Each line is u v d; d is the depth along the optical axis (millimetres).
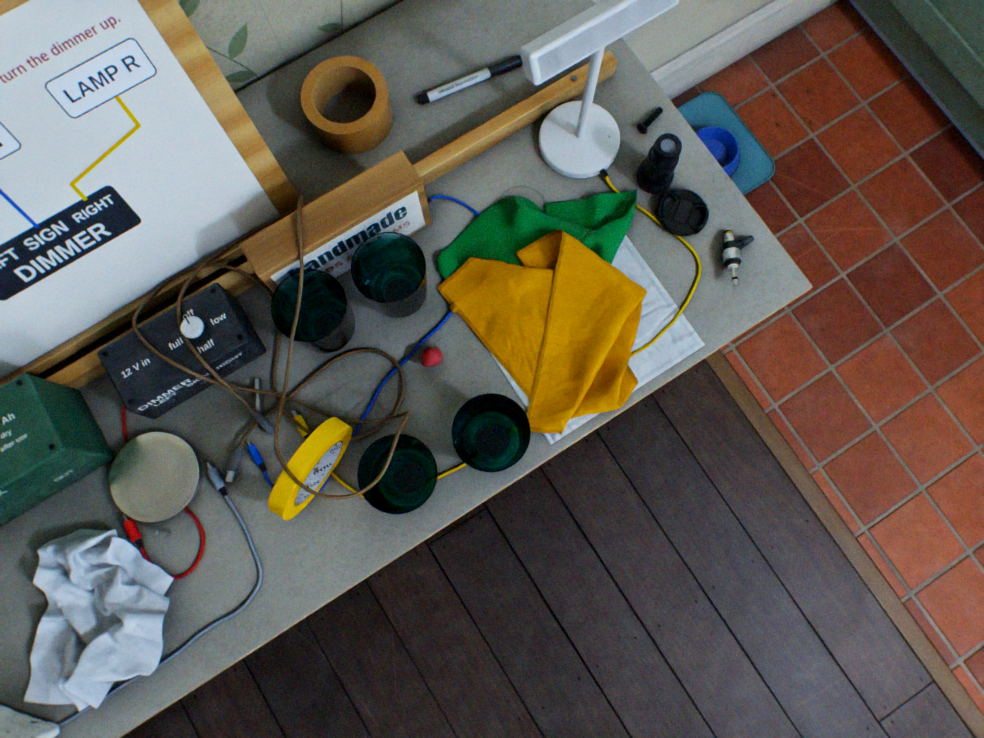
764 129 1724
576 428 813
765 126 1726
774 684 1468
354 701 1462
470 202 870
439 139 887
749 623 1492
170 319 775
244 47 858
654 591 1506
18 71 627
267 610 773
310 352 832
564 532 1531
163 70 683
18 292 751
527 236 847
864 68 1758
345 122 892
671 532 1531
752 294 845
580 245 816
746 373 1601
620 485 1551
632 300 816
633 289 819
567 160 866
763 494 1546
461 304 837
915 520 1534
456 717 1456
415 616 1497
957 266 1652
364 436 806
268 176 804
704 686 1467
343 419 810
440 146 885
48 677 756
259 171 796
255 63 891
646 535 1529
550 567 1516
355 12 912
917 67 1732
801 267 1652
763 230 862
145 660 746
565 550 1524
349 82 886
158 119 709
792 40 1774
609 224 843
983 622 1492
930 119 1729
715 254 856
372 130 851
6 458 704
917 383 1596
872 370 1602
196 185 770
